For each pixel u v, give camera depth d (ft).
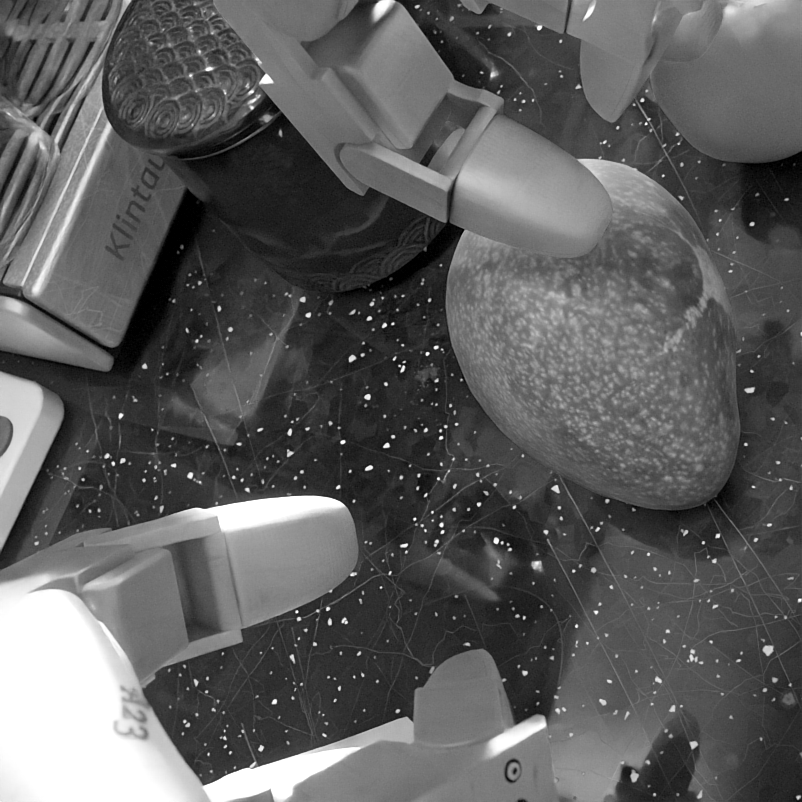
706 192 1.281
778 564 1.101
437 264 1.429
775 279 1.204
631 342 1.009
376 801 0.579
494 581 1.240
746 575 1.112
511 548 1.244
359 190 0.954
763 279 1.211
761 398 1.167
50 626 0.607
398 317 1.430
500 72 1.490
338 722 1.272
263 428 1.473
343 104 0.857
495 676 0.718
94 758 0.513
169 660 0.770
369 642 1.288
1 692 0.545
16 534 1.626
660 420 1.035
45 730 0.523
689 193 1.291
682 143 1.318
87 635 0.600
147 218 1.560
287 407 1.466
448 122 1.193
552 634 1.187
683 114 1.182
